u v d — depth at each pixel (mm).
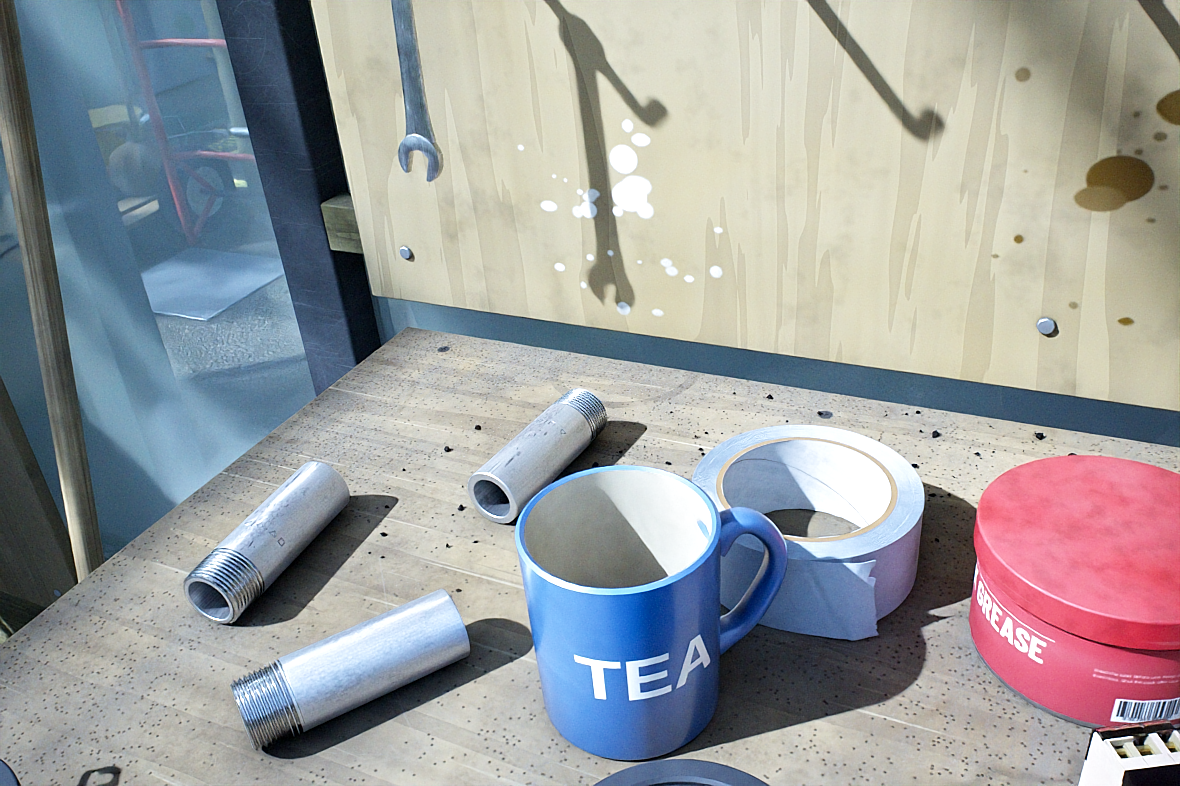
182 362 2670
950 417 619
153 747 448
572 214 677
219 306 2940
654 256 665
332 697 437
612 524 452
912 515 472
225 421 2389
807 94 570
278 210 825
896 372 2325
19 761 448
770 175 603
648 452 613
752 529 416
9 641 515
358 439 654
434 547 552
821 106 570
